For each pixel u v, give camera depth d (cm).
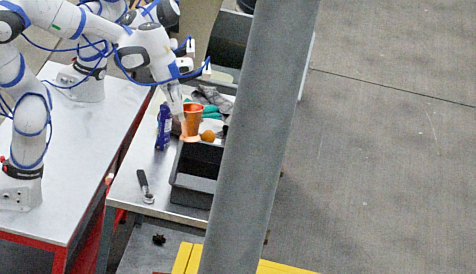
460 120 715.2
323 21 796.5
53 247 434.2
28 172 439.3
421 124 702.2
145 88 536.6
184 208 429.2
